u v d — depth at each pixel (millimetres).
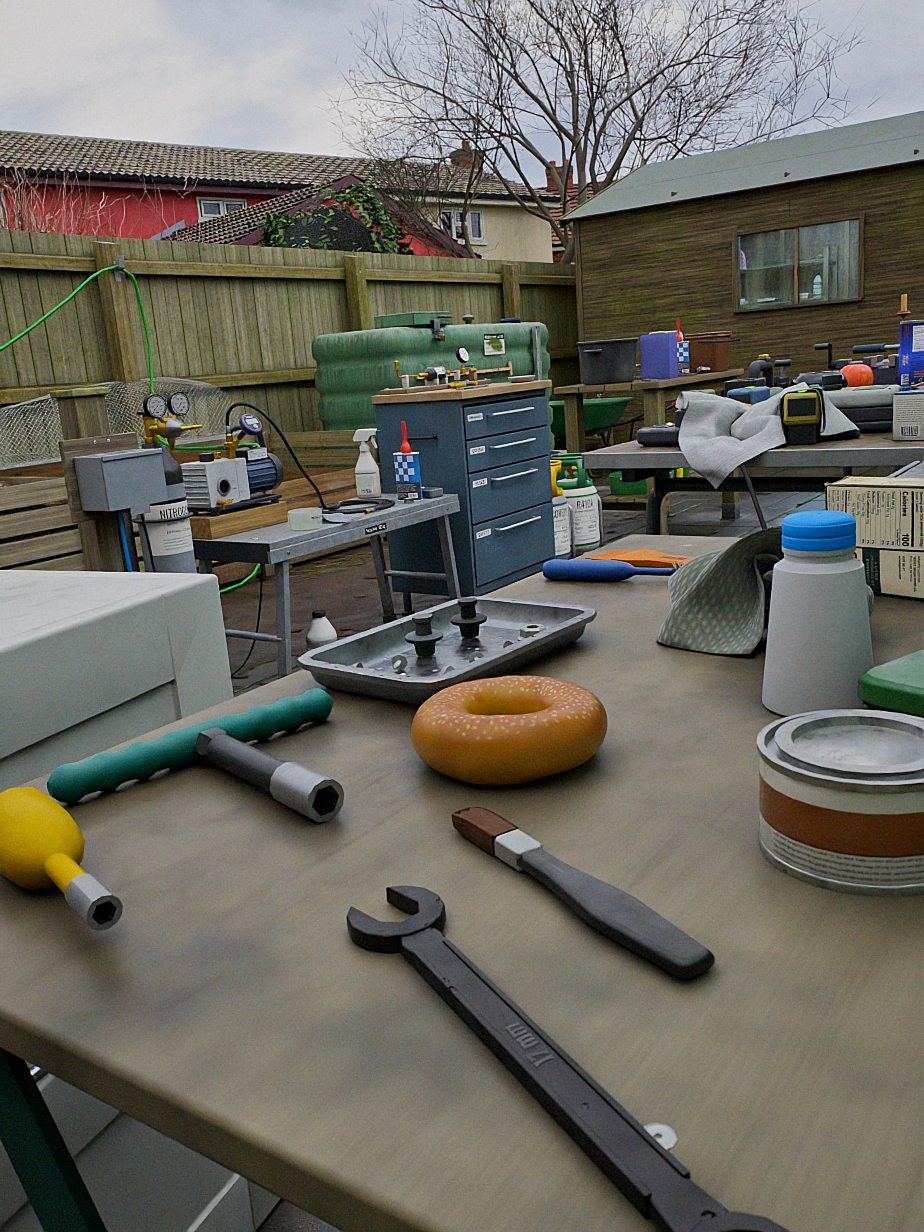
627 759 536
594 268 8746
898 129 8164
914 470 1146
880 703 512
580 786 508
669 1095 296
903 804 381
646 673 674
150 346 5602
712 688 635
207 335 6185
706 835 448
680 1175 259
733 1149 275
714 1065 306
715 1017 328
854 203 7511
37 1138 459
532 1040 313
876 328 7622
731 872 415
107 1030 346
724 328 8247
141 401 5493
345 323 7173
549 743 500
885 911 379
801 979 344
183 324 6039
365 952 379
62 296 5390
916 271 7388
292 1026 340
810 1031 318
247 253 6397
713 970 352
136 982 372
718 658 694
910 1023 318
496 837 459
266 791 533
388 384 6131
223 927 404
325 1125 295
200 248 6102
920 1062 301
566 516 4540
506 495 4000
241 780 550
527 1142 282
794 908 386
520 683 572
